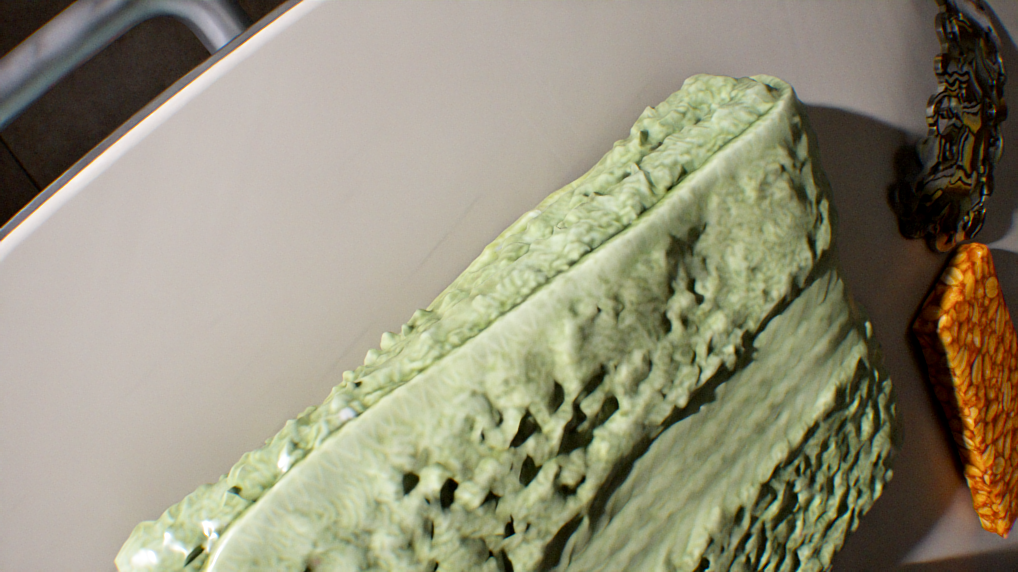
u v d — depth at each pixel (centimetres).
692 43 19.2
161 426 13.6
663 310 15.5
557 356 14.2
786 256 16.9
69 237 12.6
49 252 12.5
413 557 13.1
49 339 12.6
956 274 24.8
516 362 13.9
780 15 20.8
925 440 26.0
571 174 17.7
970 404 25.0
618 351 14.9
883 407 20.0
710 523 16.4
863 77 22.8
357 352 15.5
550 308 14.2
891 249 24.0
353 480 12.8
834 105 22.2
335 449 12.7
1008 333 26.1
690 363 15.8
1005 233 28.3
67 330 12.7
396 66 15.5
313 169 14.8
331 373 15.2
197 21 21.3
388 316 15.7
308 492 12.5
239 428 14.4
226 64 13.9
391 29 15.4
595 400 14.6
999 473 26.7
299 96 14.5
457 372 13.6
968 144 24.0
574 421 14.3
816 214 17.4
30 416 12.4
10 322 12.2
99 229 12.9
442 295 16.0
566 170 17.6
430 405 13.4
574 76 17.5
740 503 16.9
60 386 12.7
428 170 16.0
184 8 21.0
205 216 13.8
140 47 91.3
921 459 26.0
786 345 17.4
